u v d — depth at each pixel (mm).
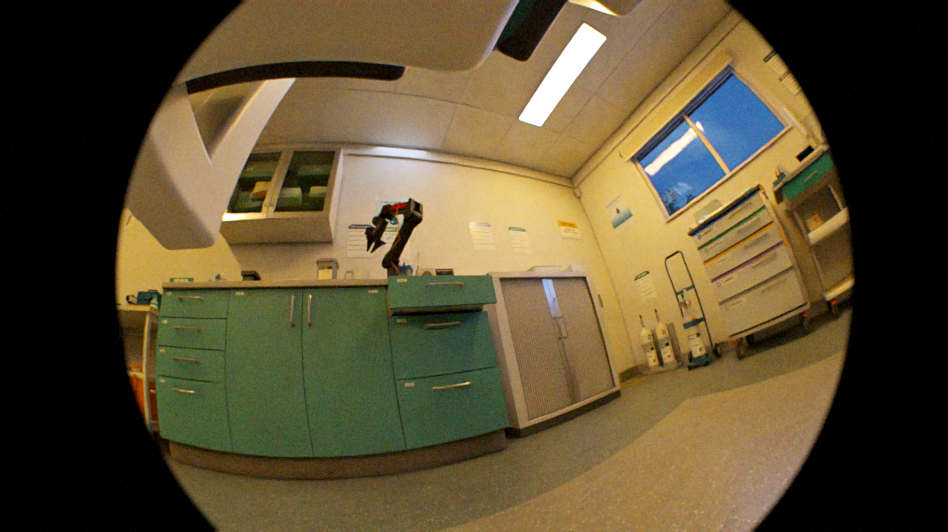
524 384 1427
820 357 399
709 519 206
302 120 1709
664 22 1170
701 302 1800
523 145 2657
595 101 2136
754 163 1212
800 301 738
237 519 272
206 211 68
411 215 1217
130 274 740
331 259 1160
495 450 1121
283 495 527
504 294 1621
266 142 1735
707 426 586
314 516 442
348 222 1836
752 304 1052
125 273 701
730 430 470
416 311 1206
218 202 77
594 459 729
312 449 766
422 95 1875
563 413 1425
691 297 1895
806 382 364
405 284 1102
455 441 1074
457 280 1211
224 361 724
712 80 1341
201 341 690
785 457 198
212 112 66
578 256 2701
